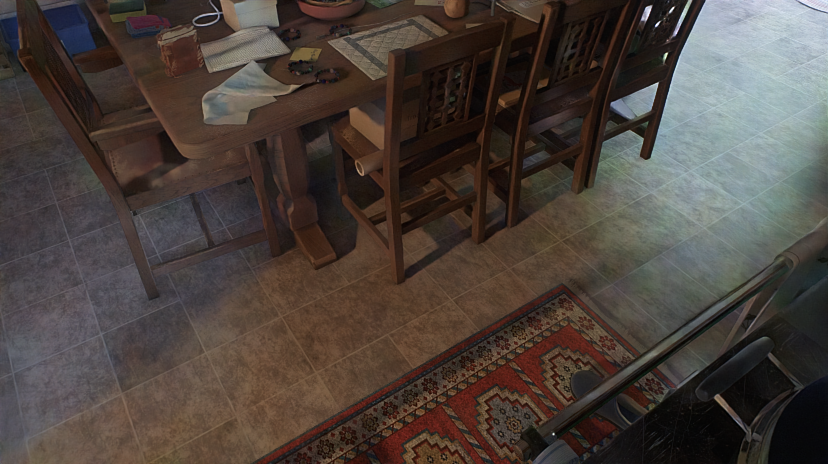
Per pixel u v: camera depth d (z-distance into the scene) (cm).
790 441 57.8
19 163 248.9
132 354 180.4
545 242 216.6
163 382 173.4
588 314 191.9
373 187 238.8
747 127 271.7
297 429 163.0
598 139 223.3
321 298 196.8
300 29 175.8
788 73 308.3
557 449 66.4
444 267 207.3
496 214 227.5
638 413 163.6
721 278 204.3
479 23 179.6
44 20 170.6
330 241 216.3
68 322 189.0
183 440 160.5
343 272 205.3
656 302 196.4
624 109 272.3
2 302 194.7
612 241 217.2
